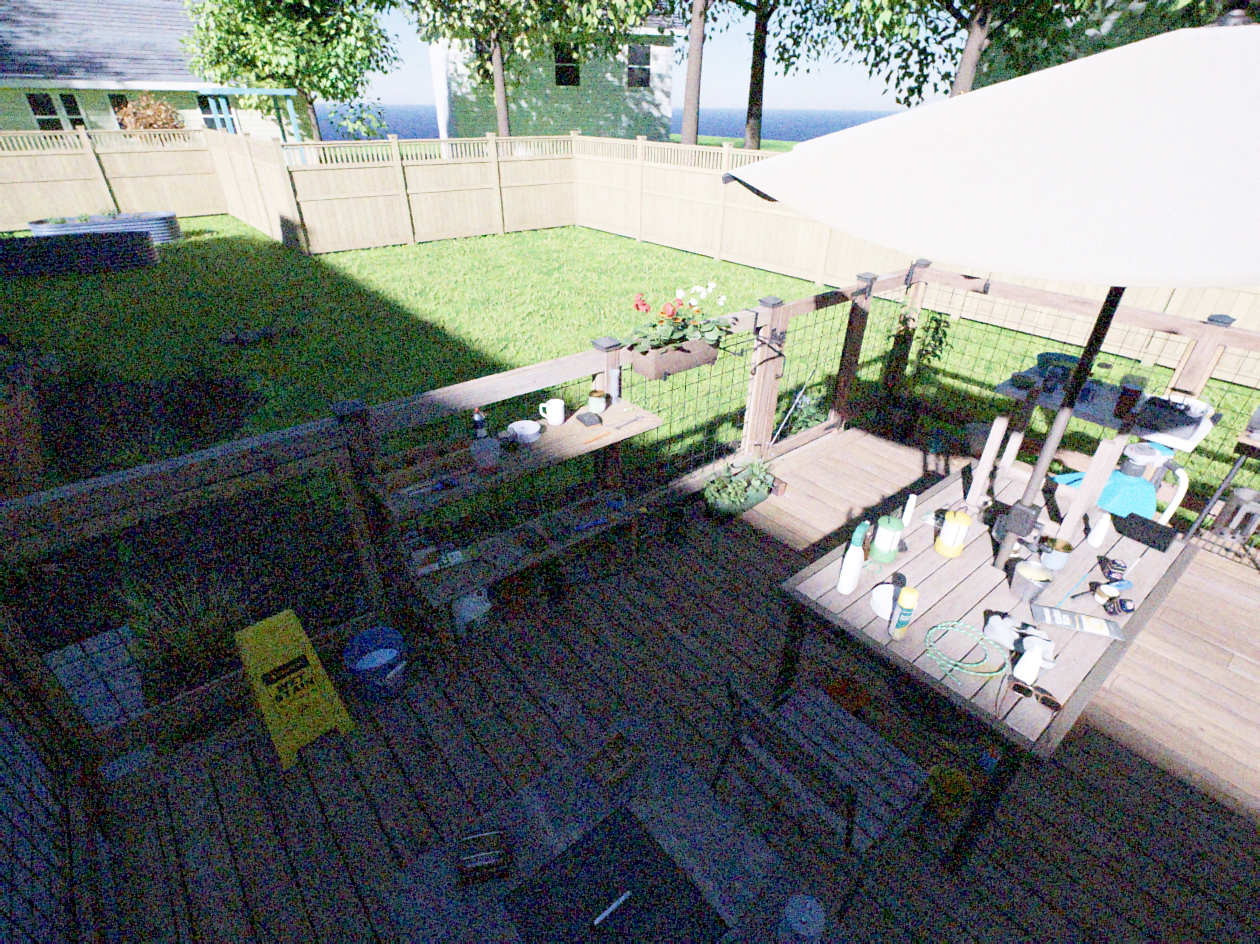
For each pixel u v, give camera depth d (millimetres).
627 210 13524
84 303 8949
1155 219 1074
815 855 2156
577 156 14177
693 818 1616
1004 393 3811
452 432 5749
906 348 4952
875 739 2036
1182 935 1961
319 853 2144
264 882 2063
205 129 14686
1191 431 3202
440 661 2879
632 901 1448
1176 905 2034
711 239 11977
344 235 12146
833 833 2221
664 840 1567
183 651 3442
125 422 5793
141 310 8738
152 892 2034
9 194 13361
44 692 2096
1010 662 1935
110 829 2206
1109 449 2215
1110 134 1294
